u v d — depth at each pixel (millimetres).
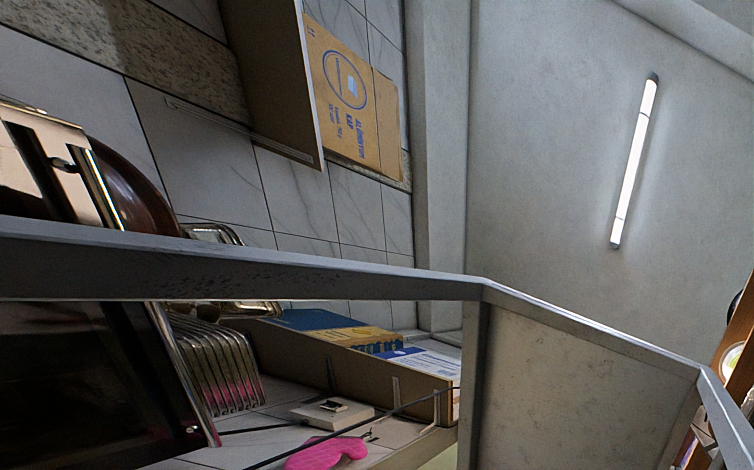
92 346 711
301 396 1297
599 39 1865
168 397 755
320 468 973
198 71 1025
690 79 1949
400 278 230
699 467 1381
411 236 2031
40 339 703
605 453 473
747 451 173
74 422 698
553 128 2066
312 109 1152
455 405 1447
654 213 2301
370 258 1810
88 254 106
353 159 1342
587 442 463
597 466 486
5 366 735
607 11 1809
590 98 1993
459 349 2391
